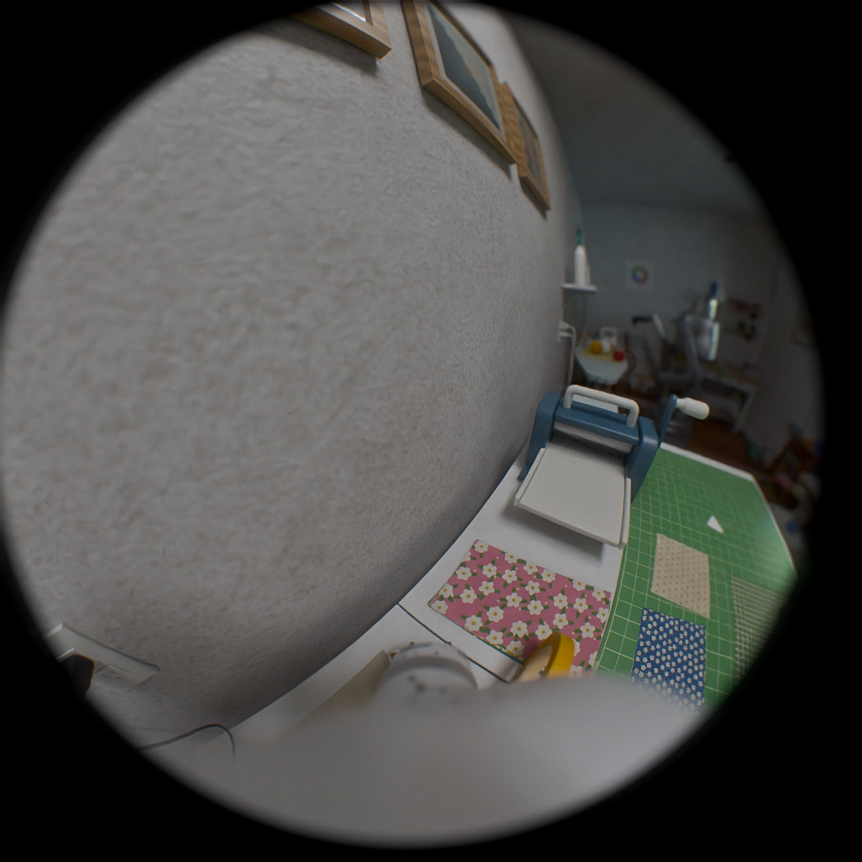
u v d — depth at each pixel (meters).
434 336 0.253
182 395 0.098
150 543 0.087
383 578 0.318
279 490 0.165
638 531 0.257
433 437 0.305
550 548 0.298
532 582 0.256
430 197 0.184
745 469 0.748
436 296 0.237
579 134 0.636
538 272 0.503
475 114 0.148
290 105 0.060
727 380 1.101
